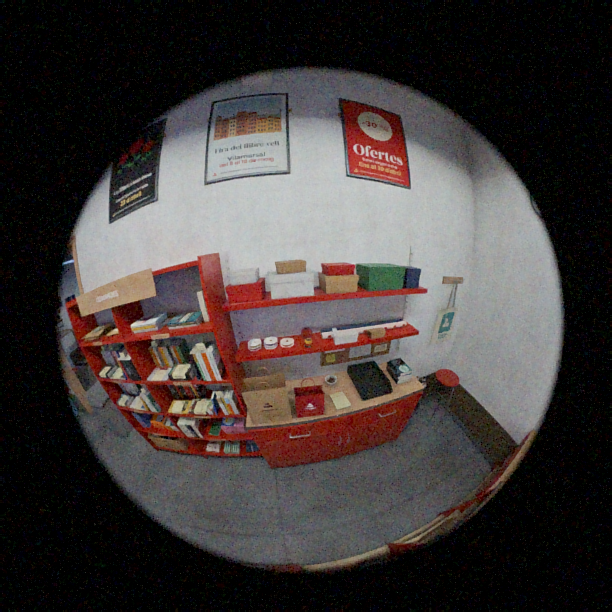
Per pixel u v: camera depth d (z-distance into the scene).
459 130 0.676
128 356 0.831
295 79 0.460
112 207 0.578
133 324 0.771
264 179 0.833
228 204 0.856
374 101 0.603
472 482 0.788
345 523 0.832
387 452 1.463
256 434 1.036
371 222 1.053
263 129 0.661
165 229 0.812
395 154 0.834
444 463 1.139
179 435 1.171
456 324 1.632
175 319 0.866
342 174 0.889
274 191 0.878
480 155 0.681
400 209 1.037
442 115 0.597
